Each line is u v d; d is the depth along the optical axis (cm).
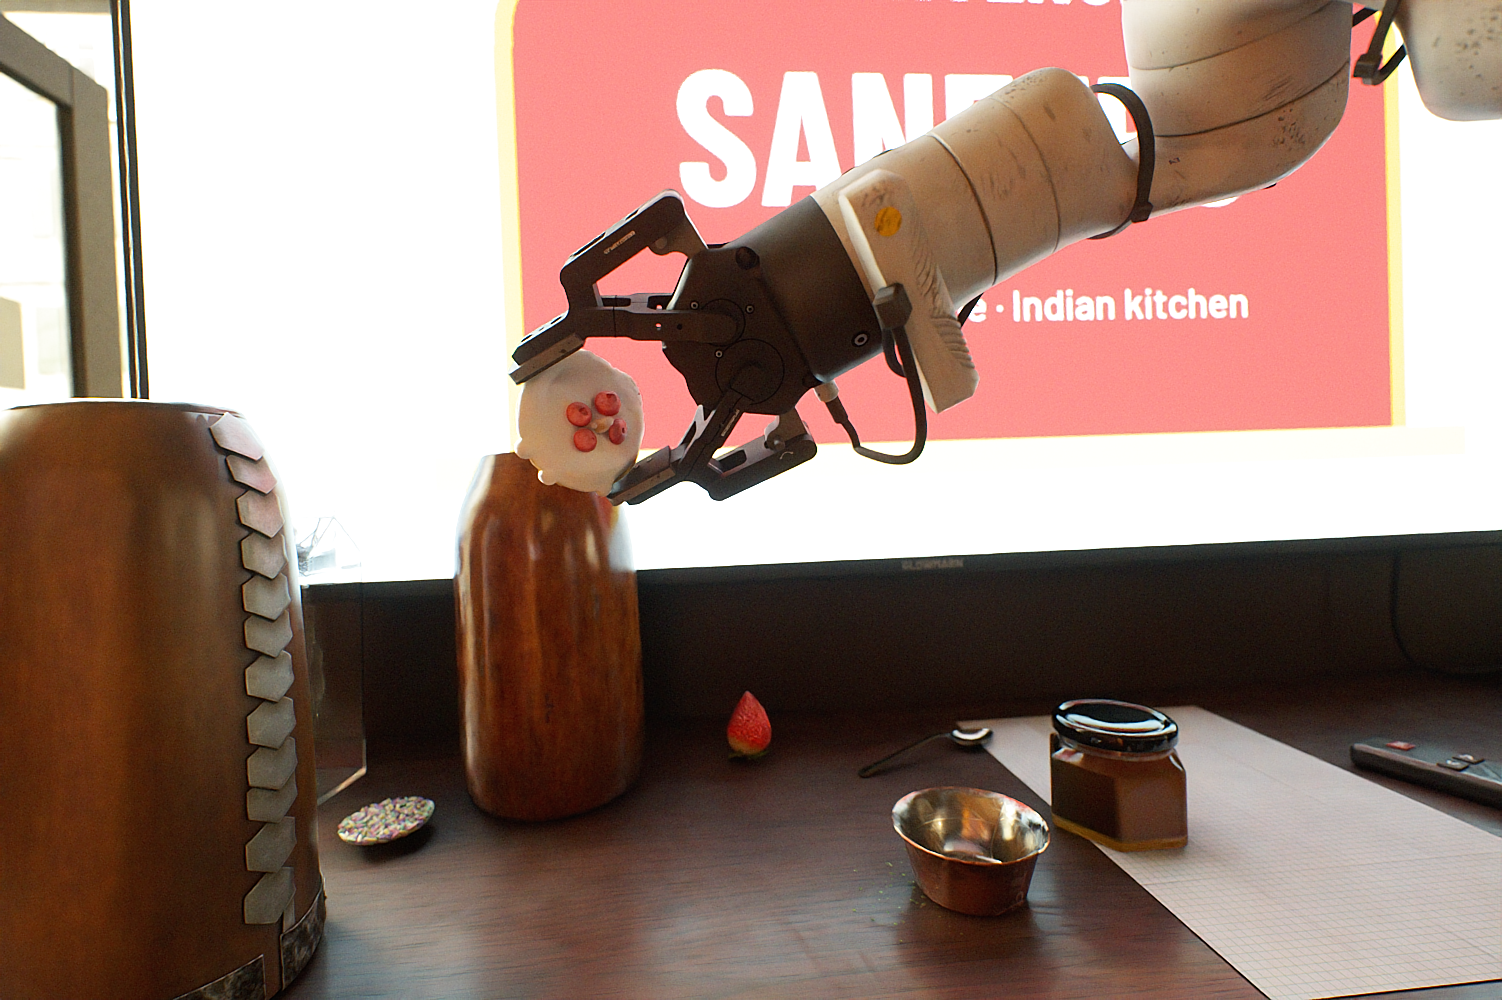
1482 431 65.9
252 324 56.0
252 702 29.3
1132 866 37.9
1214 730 57.2
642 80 58.5
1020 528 61.9
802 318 26.2
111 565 26.2
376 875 39.9
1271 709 61.9
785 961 31.5
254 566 29.5
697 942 33.0
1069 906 34.7
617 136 58.4
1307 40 23.0
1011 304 61.6
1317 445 64.4
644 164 58.6
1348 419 64.6
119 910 26.1
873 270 23.0
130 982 26.3
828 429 60.3
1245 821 42.3
